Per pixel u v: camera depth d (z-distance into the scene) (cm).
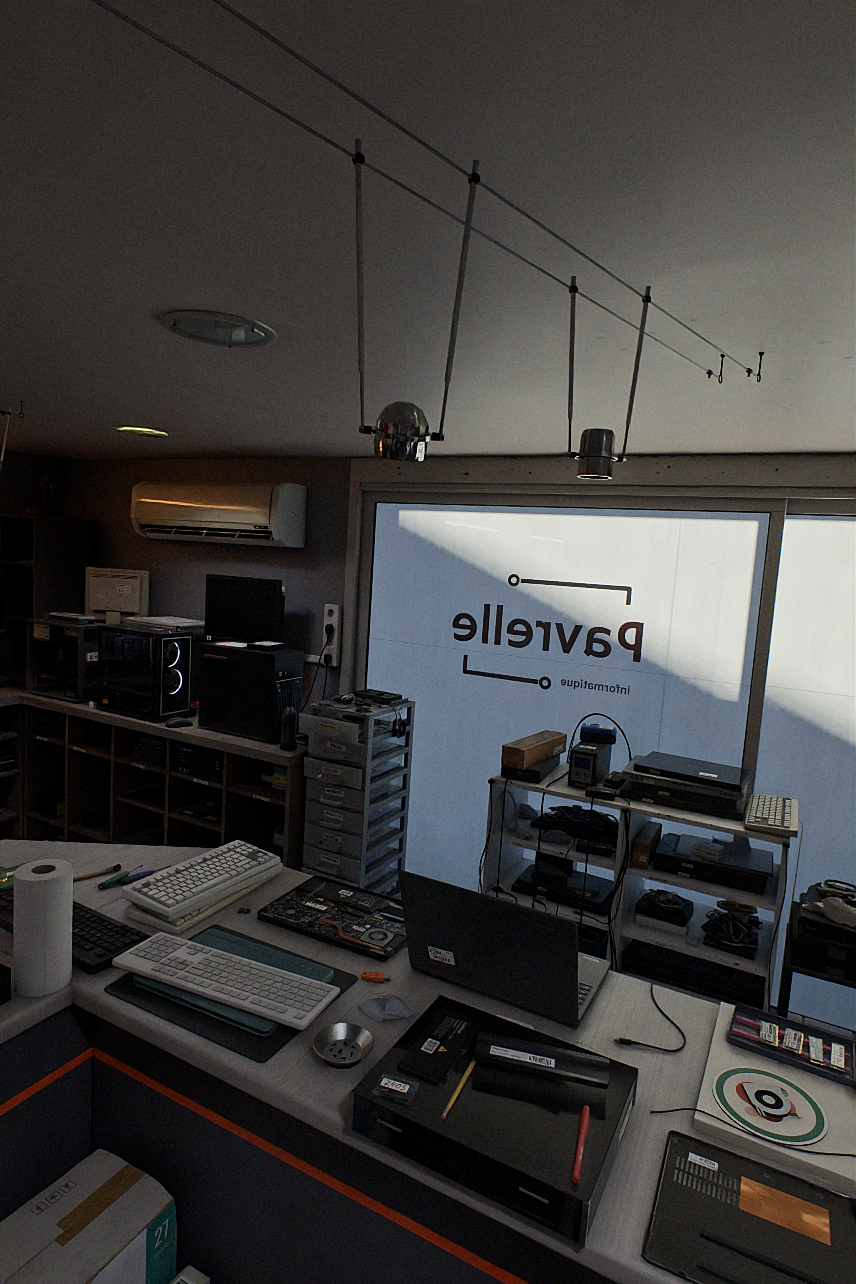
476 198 90.4
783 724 270.4
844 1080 122.8
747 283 111.0
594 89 68.4
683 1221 96.7
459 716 327.3
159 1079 139.7
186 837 336.5
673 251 101.6
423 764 337.6
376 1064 114.3
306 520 355.3
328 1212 122.1
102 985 140.1
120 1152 146.6
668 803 250.0
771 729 272.4
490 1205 99.4
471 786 326.8
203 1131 135.0
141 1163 143.8
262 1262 130.0
